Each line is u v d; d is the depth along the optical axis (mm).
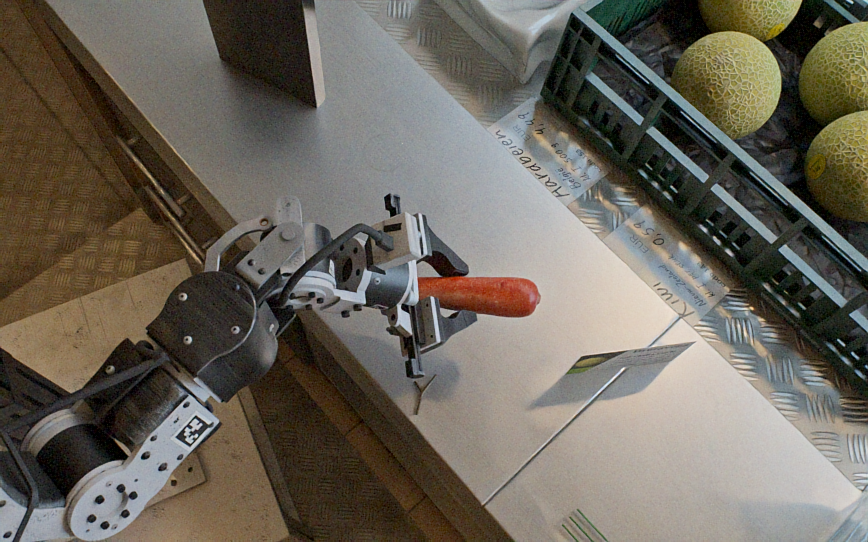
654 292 850
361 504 1477
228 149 884
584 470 766
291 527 1141
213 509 1011
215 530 1000
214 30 881
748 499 766
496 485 755
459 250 853
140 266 1638
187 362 514
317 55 840
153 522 999
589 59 892
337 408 1547
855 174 870
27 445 517
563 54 926
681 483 768
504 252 856
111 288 1122
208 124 895
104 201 1693
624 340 825
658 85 836
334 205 865
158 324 524
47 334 1088
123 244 1655
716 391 809
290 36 810
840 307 818
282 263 545
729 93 885
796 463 784
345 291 597
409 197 876
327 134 901
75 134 1754
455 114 925
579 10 871
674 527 751
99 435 526
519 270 849
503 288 703
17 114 1765
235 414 1062
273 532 1005
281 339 1596
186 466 1020
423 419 775
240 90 917
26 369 794
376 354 799
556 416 786
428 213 869
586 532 743
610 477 766
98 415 517
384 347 802
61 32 1014
